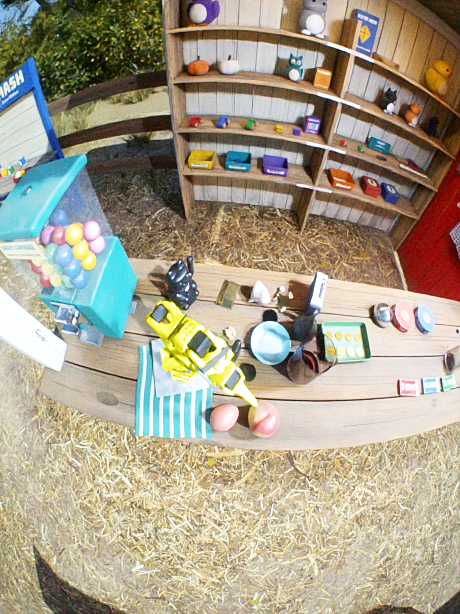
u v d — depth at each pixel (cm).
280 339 67.2
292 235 208.7
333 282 77.9
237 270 77.6
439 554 70.6
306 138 136.2
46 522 81.0
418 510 100.1
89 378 57.9
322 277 67.9
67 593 49.5
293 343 67.2
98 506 100.0
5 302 34.8
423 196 154.3
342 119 136.8
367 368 64.4
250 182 198.6
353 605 65.8
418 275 171.2
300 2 70.3
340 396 60.4
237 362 63.9
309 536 101.8
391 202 167.5
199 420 56.1
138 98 384.1
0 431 103.2
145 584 76.4
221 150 173.5
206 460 124.6
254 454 127.9
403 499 107.3
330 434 55.5
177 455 124.4
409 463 120.3
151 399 57.4
